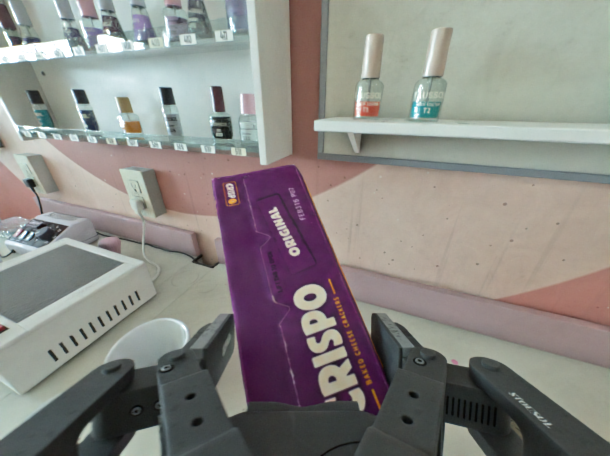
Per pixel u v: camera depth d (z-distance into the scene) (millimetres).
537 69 256
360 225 430
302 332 111
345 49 311
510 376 74
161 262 593
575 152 274
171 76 418
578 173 280
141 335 299
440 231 383
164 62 411
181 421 52
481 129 225
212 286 516
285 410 64
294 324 113
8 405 312
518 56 257
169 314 448
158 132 486
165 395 60
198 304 470
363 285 458
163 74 422
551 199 313
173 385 63
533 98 267
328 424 58
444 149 320
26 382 320
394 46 291
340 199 422
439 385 63
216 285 519
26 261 450
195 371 77
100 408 66
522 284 373
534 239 340
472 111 292
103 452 70
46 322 329
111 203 688
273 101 325
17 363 308
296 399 98
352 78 322
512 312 374
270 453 51
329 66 326
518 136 217
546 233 331
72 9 432
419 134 245
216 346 102
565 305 364
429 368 78
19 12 411
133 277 436
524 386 70
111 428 74
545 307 376
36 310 344
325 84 336
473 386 77
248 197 156
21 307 348
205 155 488
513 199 328
